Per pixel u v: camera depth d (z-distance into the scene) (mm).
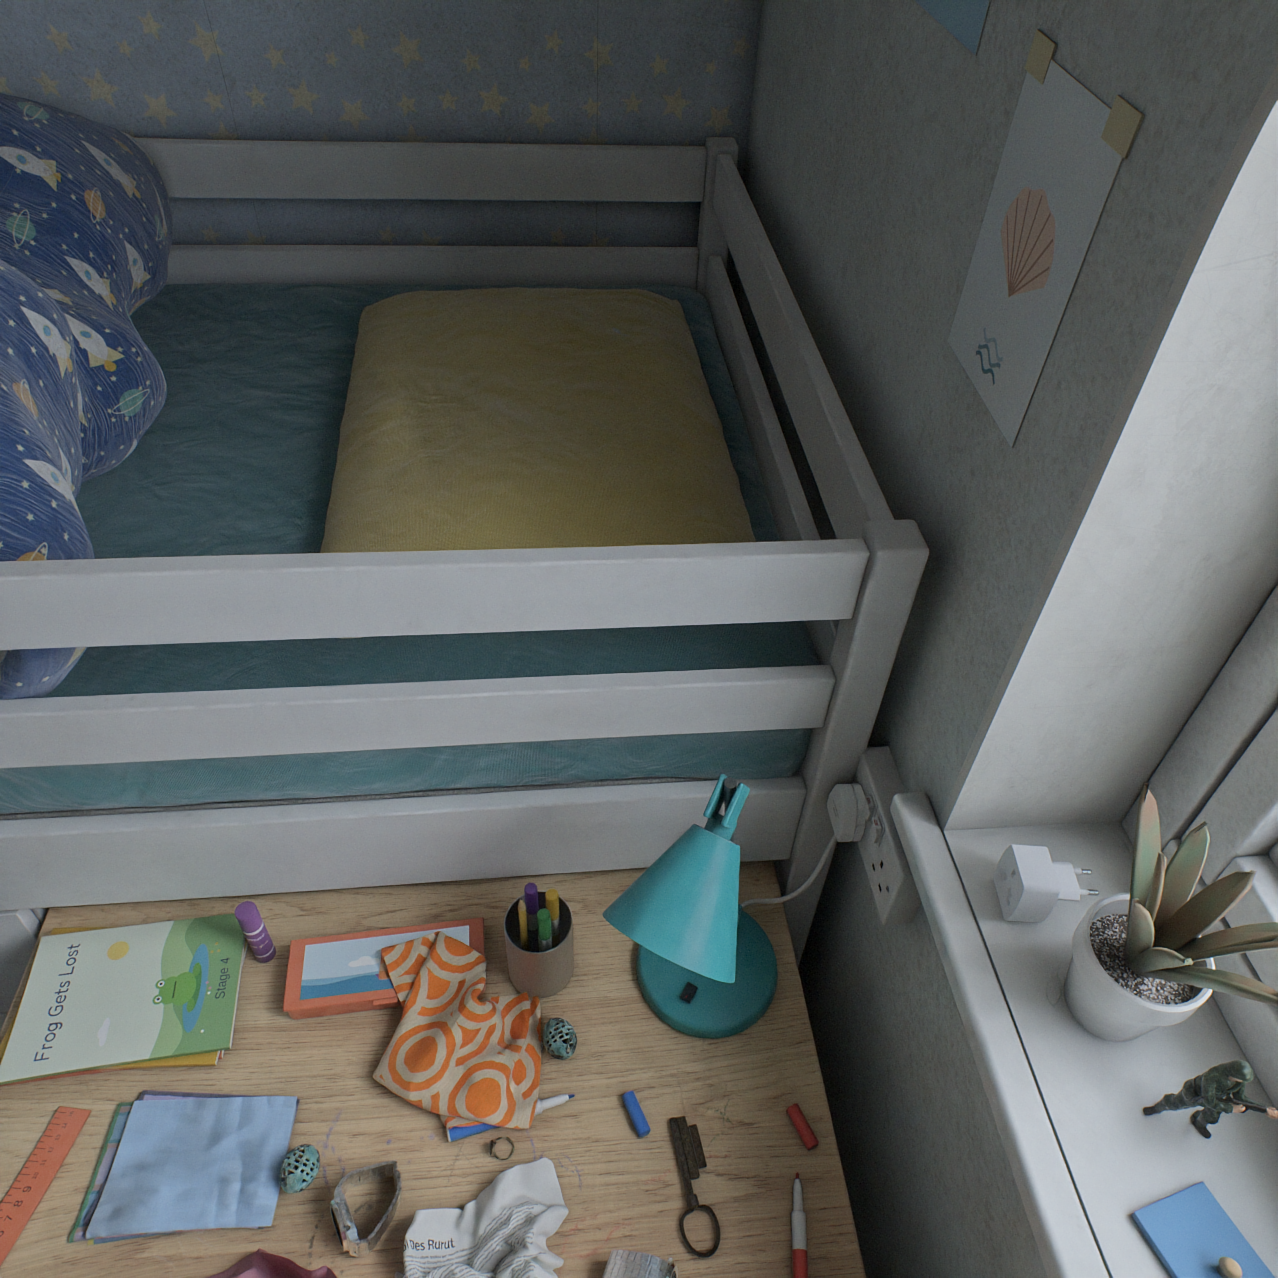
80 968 1004
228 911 1077
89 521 1090
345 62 1371
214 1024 969
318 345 1393
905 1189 973
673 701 895
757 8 1373
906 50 859
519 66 1395
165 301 1459
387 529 1001
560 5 1348
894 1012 986
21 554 791
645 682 882
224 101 1390
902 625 836
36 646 773
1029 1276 717
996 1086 690
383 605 778
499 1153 912
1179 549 632
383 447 1092
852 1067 1137
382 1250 852
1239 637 699
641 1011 1015
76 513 859
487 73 1397
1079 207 594
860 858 1073
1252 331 524
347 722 870
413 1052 943
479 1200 877
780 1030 1007
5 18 1318
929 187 821
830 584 810
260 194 1437
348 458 1106
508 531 997
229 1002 986
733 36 1395
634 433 1122
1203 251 489
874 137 947
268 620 777
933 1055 886
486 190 1464
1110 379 572
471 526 997
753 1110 950
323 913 1080
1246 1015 705
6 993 1138
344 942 1026
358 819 972
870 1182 1085
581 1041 990
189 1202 865
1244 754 702
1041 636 678
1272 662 665
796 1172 905
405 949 1009
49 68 1352
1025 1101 681
